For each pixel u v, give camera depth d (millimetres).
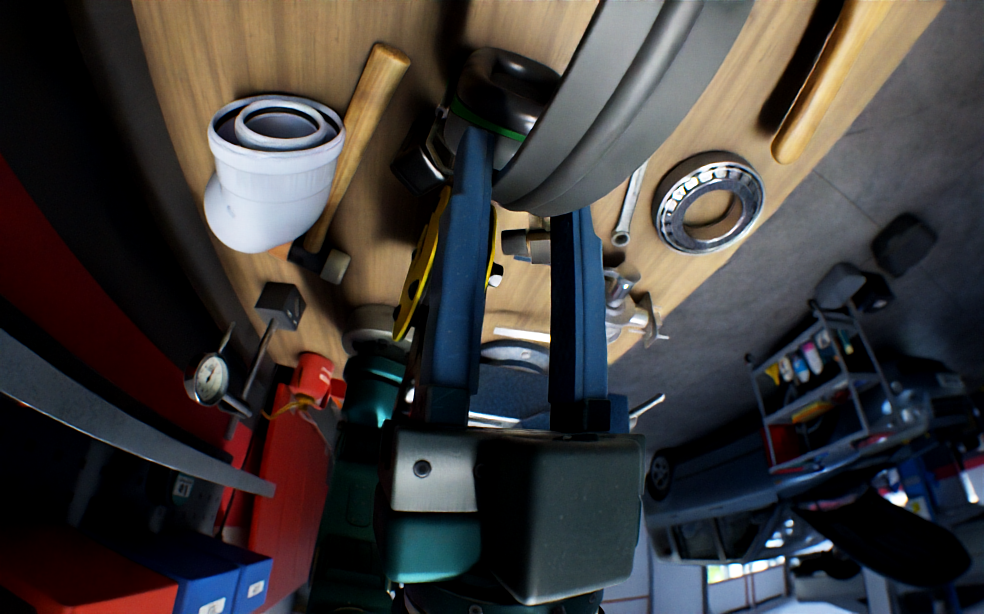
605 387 112
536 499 62
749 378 2492
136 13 182
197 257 405
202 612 231
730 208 305
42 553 116
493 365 556
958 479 2464
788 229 1275
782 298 1653
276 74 247
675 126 68
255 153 197
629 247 371
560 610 64
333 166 257
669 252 368
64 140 179
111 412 176
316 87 258
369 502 312
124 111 218
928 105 625
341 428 1390
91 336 257
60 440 192
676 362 2352
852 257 1302
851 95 179
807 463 1528
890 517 1622
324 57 236
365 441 429
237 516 667
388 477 81
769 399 2850
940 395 1229
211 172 334
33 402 109
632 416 575
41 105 146
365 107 250
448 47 228
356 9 206
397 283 469
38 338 170
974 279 1129
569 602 66
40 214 174
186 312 436
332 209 342
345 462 378
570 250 126
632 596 6415
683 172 272
